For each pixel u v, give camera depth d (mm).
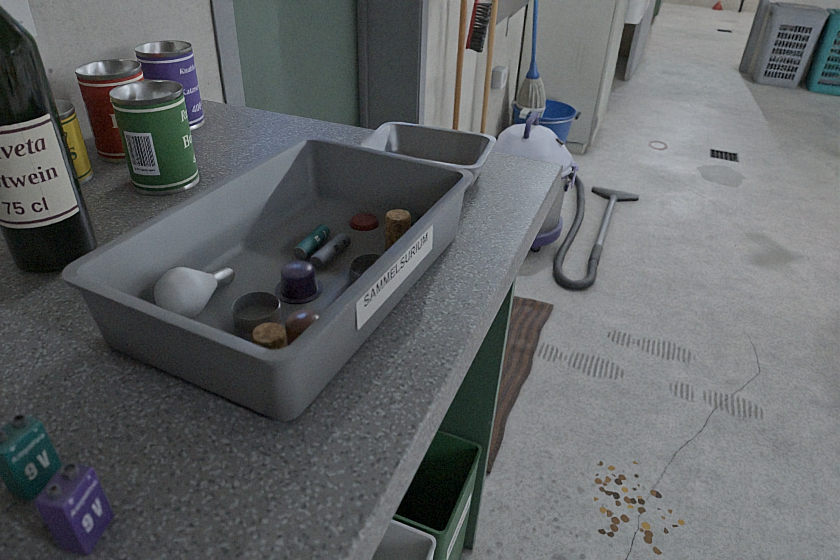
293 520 331
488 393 1010
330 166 631
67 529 294
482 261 565
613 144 3335
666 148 3313
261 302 487
